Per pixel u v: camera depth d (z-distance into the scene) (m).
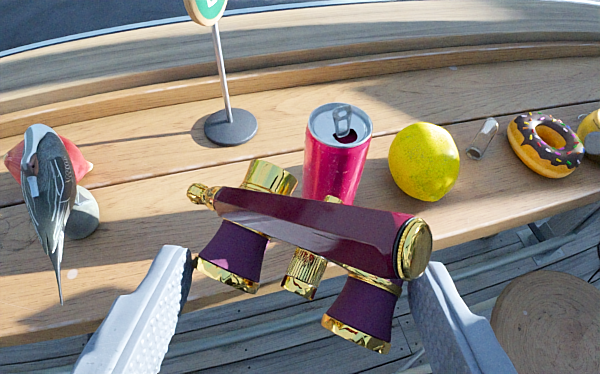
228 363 1.171
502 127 0.457
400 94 0.494
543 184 0.395
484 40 0.539
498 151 0.428
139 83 0.446
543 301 0.585
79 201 0.333
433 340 0.118
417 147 0.335
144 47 0.472
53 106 0.422
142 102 0.451
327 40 0.488
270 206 0.098
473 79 0.526
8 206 0.366
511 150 0.430
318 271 0.126
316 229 0.081
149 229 0.347
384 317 0.132
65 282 0.308
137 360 0.093
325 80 0.504
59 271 0.256
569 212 1.242
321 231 0.080
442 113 0.470
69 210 0.282
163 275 0.122
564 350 0.530
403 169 0.342
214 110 0.463
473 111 0.476
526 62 0.570
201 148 0.419
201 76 0.464
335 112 0.247
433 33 0.514
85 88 0.428
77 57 0.458
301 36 0.494
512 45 0.546
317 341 1.212
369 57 0.499
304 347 1.198
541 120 0.416
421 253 0.069
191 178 0.389
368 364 1.165
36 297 0.297
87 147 0.417
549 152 0.379
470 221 0.361
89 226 0.331
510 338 0.545
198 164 0.403
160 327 0.111
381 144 0.430
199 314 1.261
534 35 0.554
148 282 0.117
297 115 0.460
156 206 0.365
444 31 0.521
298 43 0.481
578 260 1.415
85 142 0.422
